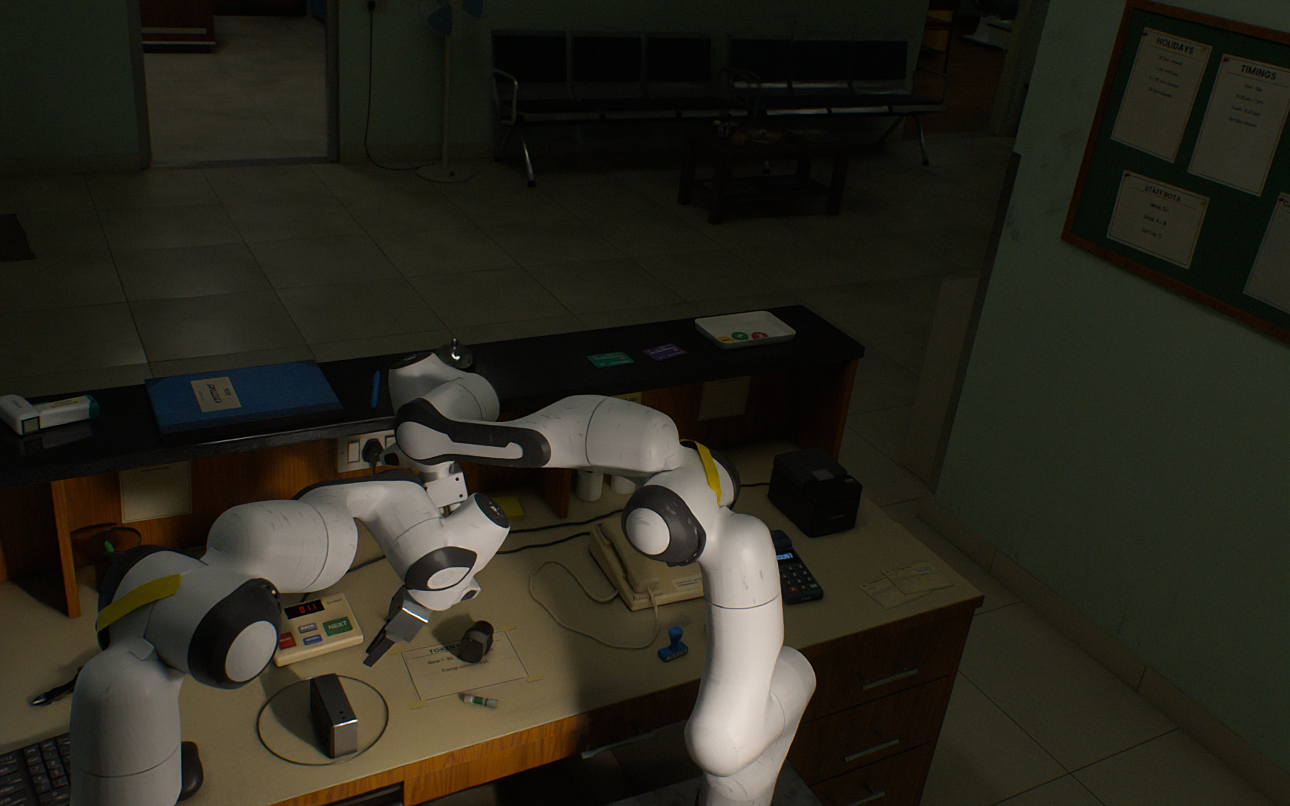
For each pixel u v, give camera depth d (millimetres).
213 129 7256
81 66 6033
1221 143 2861
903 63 8510
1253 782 3014
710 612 1621
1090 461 3359
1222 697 3075
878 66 8405
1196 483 3061
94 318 4716
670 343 2485
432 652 2003
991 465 3709
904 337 5468
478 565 1678
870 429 4588
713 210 6620
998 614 3575
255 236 5715
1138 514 3236
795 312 2724
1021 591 3650
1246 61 2778
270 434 1977
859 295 5898
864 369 5094
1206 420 3011
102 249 5361
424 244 5870
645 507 1553
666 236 6384
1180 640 3167
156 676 1221
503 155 7401
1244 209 2831
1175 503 3126
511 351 2368
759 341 2515
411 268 5565
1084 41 3193
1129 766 3037
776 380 2752
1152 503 3190
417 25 6784
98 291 4950
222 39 9560
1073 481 3424
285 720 1824
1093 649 3425
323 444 2239
